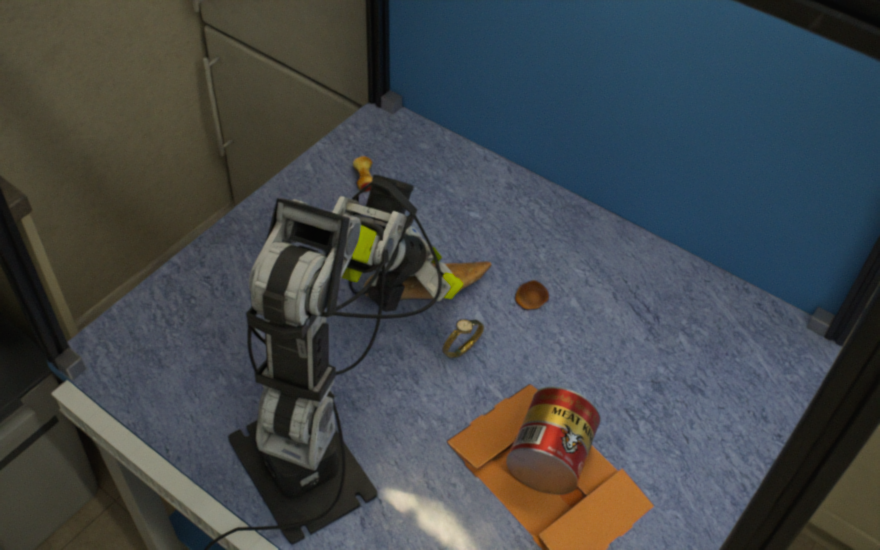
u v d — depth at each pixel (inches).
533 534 44.75
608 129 55.82
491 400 49.99
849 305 50.84
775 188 50.76
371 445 47.90
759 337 53.39
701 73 49.28
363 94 74.17
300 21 73.69
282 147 86.84
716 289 55.78
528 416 45.80
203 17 82.27
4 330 68.97
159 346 51.67
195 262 55.96
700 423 49.34
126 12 76.95
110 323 52.63
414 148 63.51
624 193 58.20
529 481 45.87
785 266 53.61
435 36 60.10
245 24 78.78
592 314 54.20
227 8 79.06
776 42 45.37
